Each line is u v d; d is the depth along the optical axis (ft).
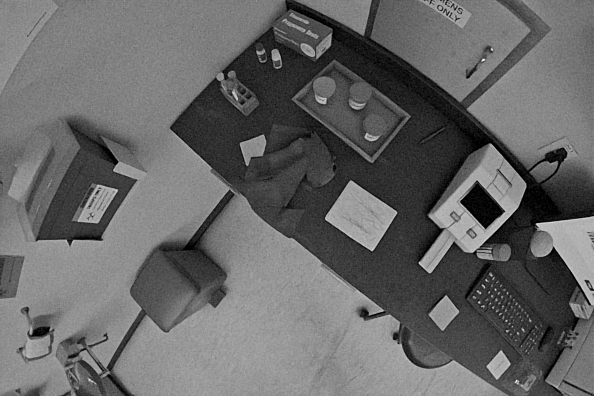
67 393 2.700
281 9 2.484
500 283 2.017
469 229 1.914
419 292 2.095
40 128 1.048
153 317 3.340
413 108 2.372
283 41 2.439
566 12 0.687
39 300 1.610
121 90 1.580
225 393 4.568
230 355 4.734
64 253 1.845
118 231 2.607
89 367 2.223
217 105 2.397
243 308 4.909
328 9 2.238
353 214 2.201
